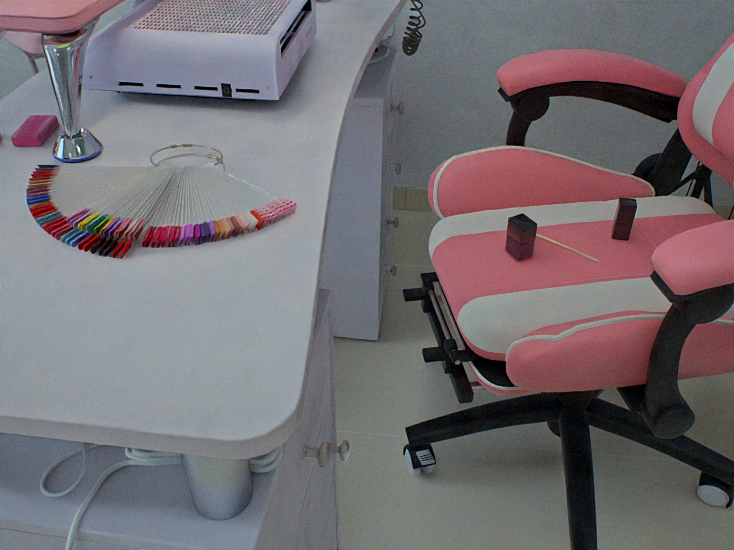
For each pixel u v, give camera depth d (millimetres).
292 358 480
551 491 1279
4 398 447
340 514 1235
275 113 816
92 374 466
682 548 1188
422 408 1440
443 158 1969
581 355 813
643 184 1249
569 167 1204
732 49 1041
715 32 1675
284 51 818
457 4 1697
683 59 1724
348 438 1374
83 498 551
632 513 1243
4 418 438
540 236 1069
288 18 833
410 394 1472
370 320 1554
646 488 1287
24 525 536
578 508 1119
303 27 905
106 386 457
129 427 429
